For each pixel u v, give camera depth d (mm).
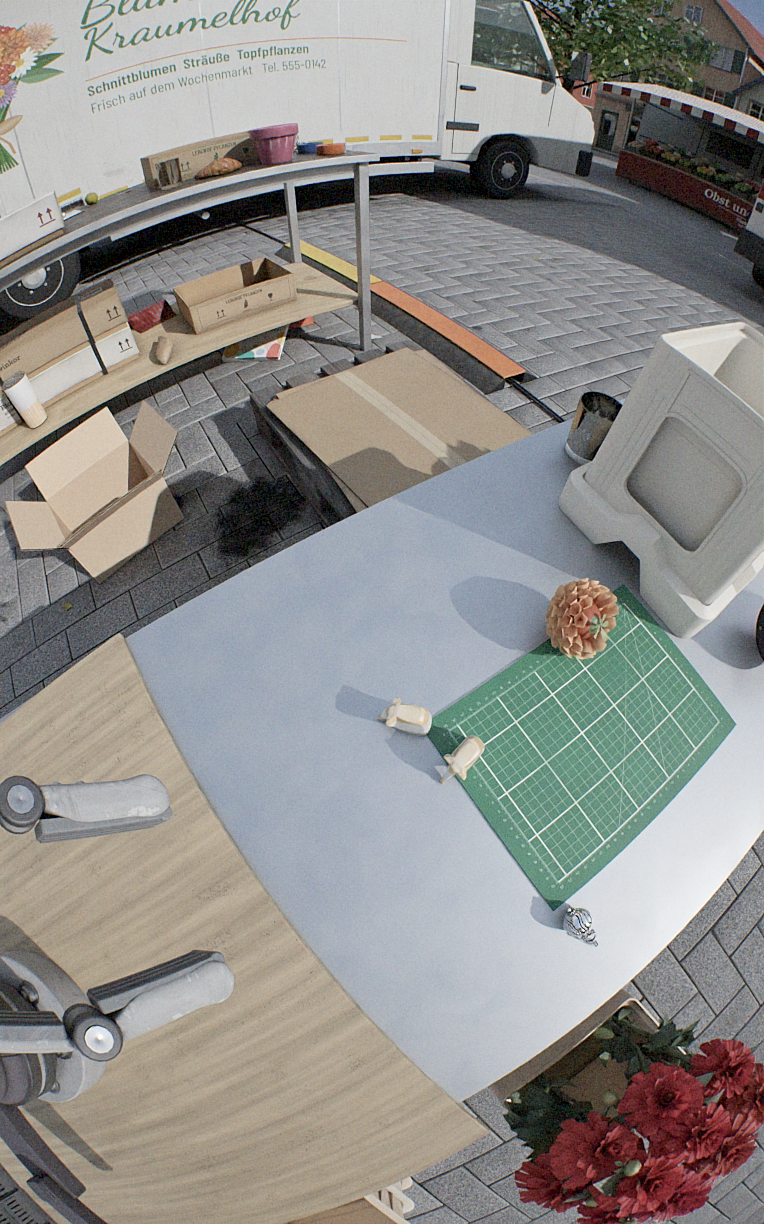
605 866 363
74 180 1411
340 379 1238
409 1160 215
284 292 1362
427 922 345
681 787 395
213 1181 179
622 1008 437
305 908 348
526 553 524
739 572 382
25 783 77
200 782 396
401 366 1275
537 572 512
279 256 2182
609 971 316
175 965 82
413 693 444
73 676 428
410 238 2353
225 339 1284
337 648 464
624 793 395
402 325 1680
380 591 496
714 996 637
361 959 328
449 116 2214
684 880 353
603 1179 162
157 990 72
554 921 343
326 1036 283
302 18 1055
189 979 79
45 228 625
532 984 315
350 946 333
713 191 4519
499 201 3148
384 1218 256
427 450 1094
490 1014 302
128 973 293
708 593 422
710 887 346
